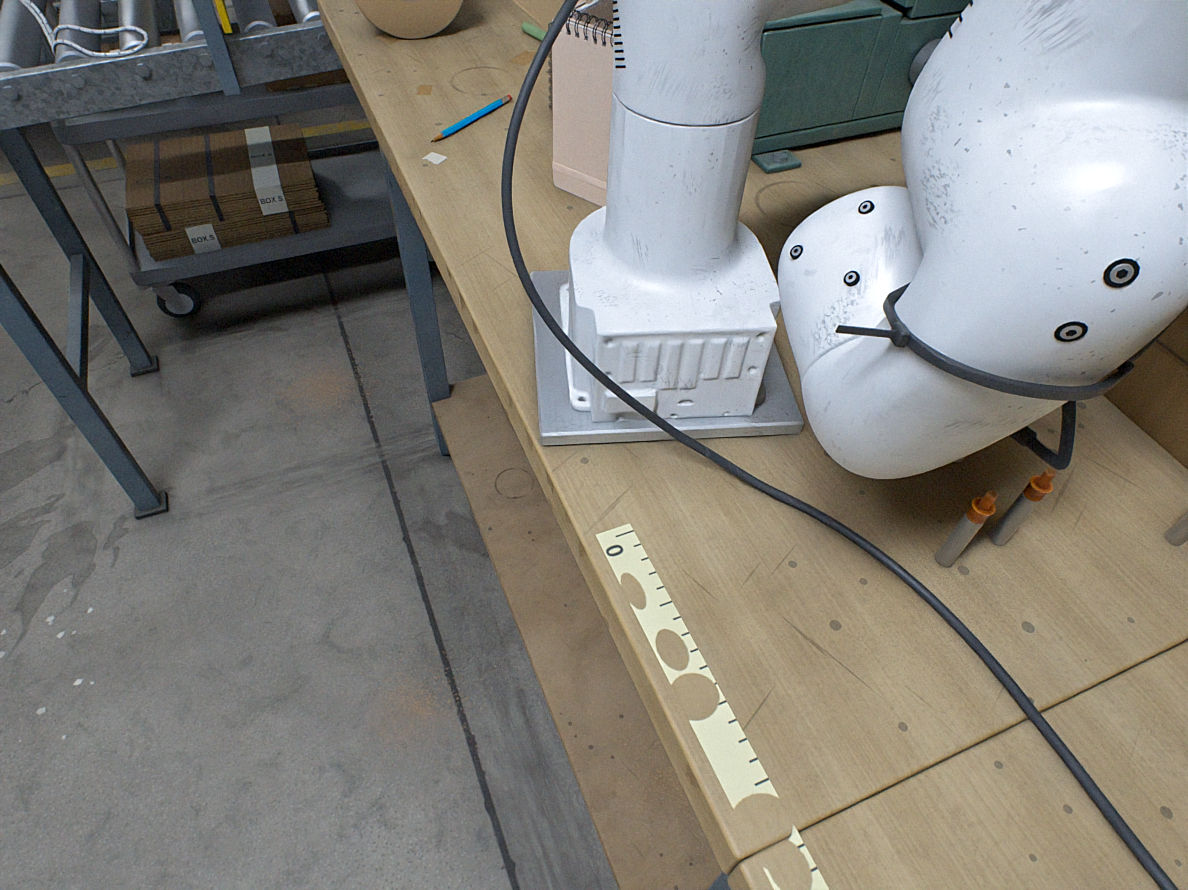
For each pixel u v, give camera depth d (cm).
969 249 21.8
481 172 68.8
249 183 178.6
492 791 118.5
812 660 38.5
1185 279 20.0
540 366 50.4
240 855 111.5
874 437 28.5
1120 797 34.6
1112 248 19.6
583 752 105.3
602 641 116.5
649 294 43.7
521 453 140.9
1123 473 47.5
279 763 120.2
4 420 165.7
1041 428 49.8
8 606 136.5
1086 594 41.6
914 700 37.3
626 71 36.5
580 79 58.8
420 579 143.0
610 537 43.0
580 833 115.0
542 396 48.5
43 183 140.3
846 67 68.0
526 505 133.0
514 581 122.9
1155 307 20.6
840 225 30.7
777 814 33.6
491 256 60.4
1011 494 46.1
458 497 156.0
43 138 245.9
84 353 135.2
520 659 133.1
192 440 163.7
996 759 35.5
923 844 33.0
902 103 73.7
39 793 116.1
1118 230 19.4
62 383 123.1
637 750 105.8
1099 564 42.9
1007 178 20.7
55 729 122.5
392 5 84.4
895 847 32.9
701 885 95.0
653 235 41.7
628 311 42.7
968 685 37.9
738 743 35.6
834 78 68.3
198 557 144.5
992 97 21.5
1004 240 20.9
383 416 170.2
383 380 177.7
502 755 122.2
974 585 41.7
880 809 33.9
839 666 38.3
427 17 86.3
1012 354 22.7
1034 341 22.0
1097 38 19.1
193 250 182.1
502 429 144.7
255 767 119.7
